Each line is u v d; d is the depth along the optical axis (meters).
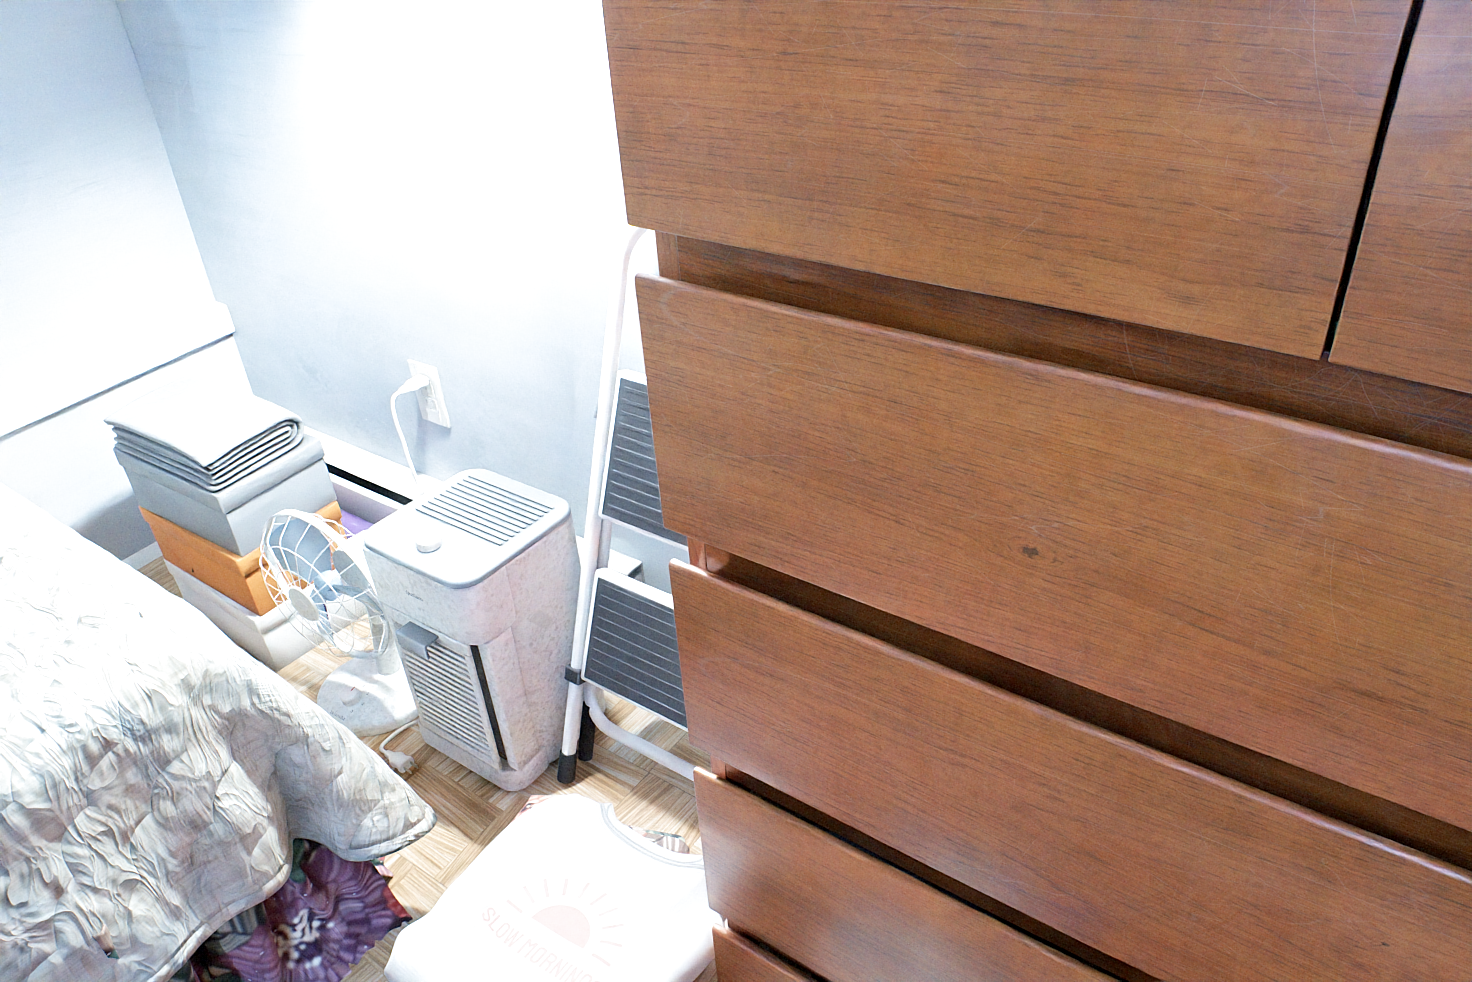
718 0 0.528
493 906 1.192
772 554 0.712
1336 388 0.470
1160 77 0.426
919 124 0.498
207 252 2.009
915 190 0.517
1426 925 0.550
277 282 1.906
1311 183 0.413
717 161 0.578
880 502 0.631
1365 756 0.523
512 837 1.257
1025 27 0.448
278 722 1.141
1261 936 0.623
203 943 1.182
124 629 1.078
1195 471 0.503
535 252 1.455
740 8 0.523
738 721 0.836
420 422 1.853
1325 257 0.423
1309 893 0.586
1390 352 0.426
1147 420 0.505
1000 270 0.511
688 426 0.698
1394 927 0.563
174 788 1.066
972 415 0.562
